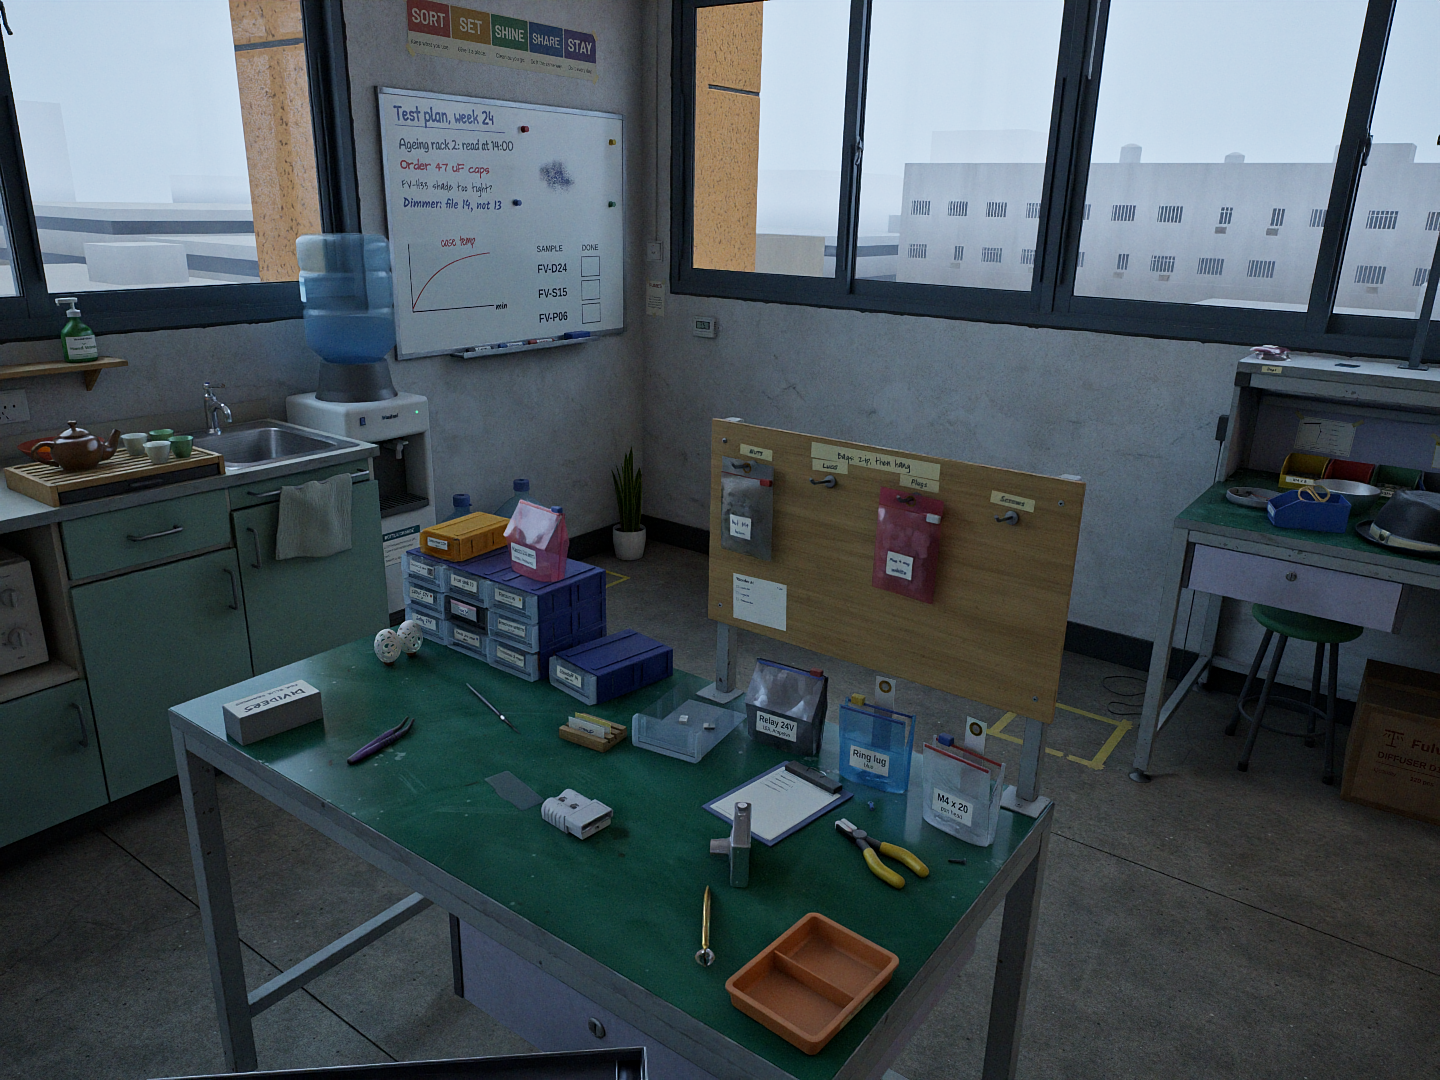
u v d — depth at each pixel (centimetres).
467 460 396.0
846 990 106.9
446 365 378.7
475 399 393.0
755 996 105.7
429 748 152.0
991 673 139.5
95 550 238.9
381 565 304.6
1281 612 293.3
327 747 151.6
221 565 264.3
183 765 163.4
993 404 372.4
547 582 174.5
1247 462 321.8
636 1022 109.1
